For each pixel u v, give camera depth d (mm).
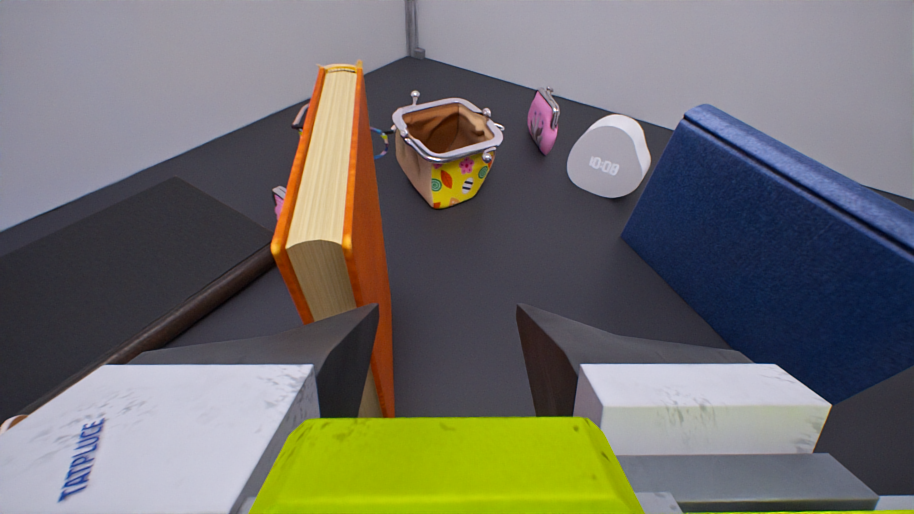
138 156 478
